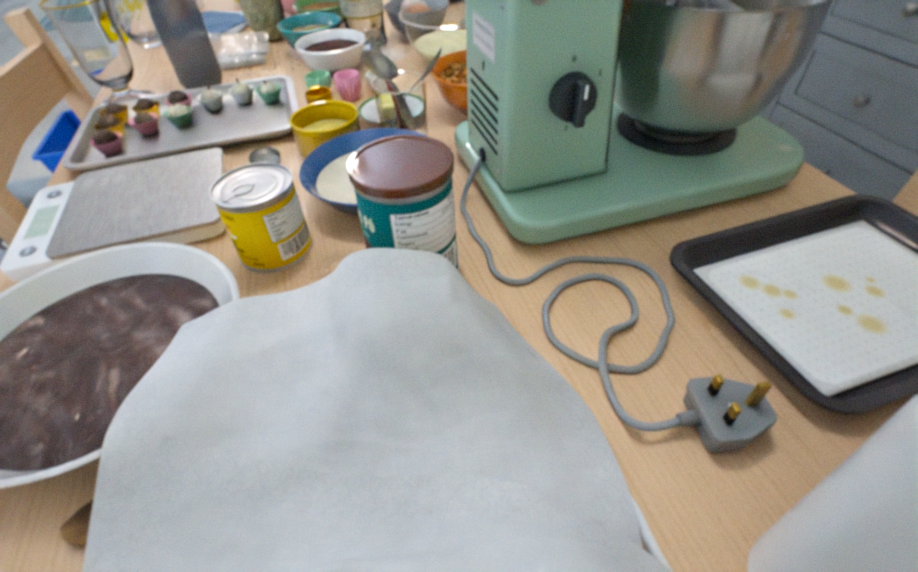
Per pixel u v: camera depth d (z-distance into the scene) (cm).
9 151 64.3
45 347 40.1
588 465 31.5
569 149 48.1
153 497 30.7
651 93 48.3
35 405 36.0
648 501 30.9
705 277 44.3
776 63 43.6
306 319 37.5
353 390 33.7
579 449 32.3
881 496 17.3
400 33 99.0
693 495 31.0
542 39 40.0
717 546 28.9
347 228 53.0
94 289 44.9
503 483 28.8
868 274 43.5
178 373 34.8
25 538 31.2
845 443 33.0
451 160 38.8
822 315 40.4
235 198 44.3
